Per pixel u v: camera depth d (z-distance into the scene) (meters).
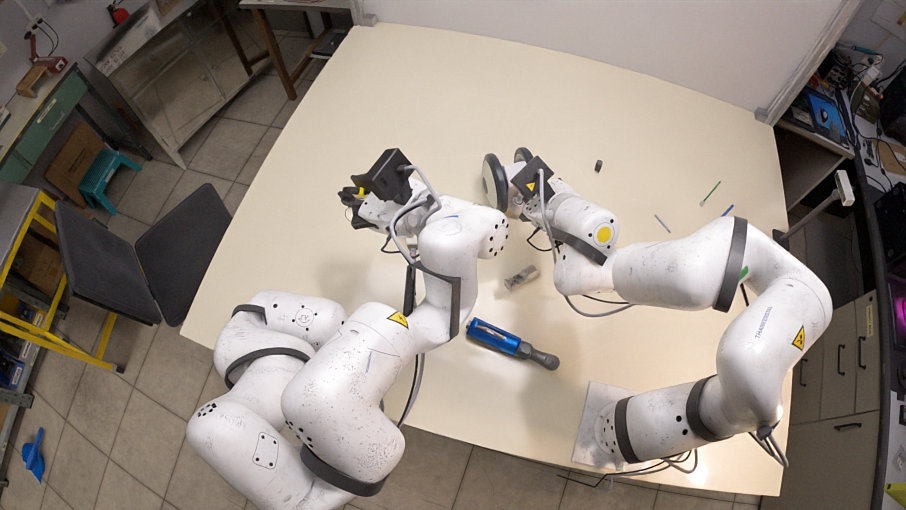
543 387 0.909
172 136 1.956
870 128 1.338
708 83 1.242
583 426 0.863
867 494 0.820
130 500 1.423
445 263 0.539
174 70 1.743
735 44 1.067
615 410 0.568
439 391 0.909
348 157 1.169
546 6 1.205
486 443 0.862
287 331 0.644
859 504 0.834
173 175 2.155
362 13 1.382
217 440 0.362
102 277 1.062
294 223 1.084
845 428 1.044
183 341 1.755
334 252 1.048
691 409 0.466
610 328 0.961
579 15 1.197
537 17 1.254
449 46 1.363
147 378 1.674
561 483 1.517
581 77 1.300
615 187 1.121
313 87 1.294
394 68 1.319
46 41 1.488
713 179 1.136
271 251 1.051
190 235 1.472
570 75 1.303
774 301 0.365
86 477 1.442
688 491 1.469
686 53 1.176
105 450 1.511
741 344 0.347
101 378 1.660
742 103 1.251
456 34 1.392
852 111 1.351
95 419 1.570
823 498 1.009
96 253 1.114
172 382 1.672
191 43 1.740
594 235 0.643
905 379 0.878
